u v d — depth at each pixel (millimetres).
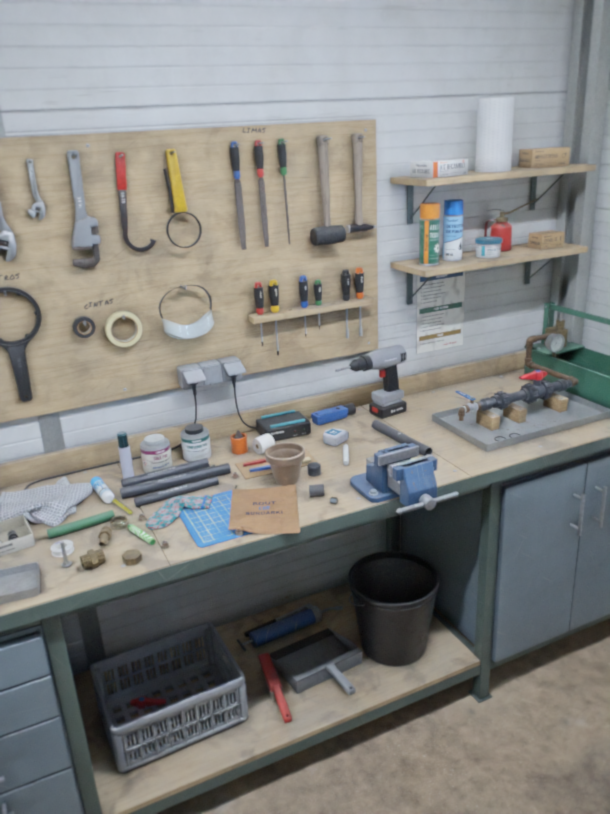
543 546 2239
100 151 1889
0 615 1504
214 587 2526
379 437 2257
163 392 2207
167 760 2007
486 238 2405
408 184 2219
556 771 2102
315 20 2047
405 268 2330
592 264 2633
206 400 2280
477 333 2681
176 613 2490
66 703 1679
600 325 2657
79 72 1828
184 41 1913
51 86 1811
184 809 2045
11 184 1822
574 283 2654
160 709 2172
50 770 1700
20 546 1733
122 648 2439
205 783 1960
